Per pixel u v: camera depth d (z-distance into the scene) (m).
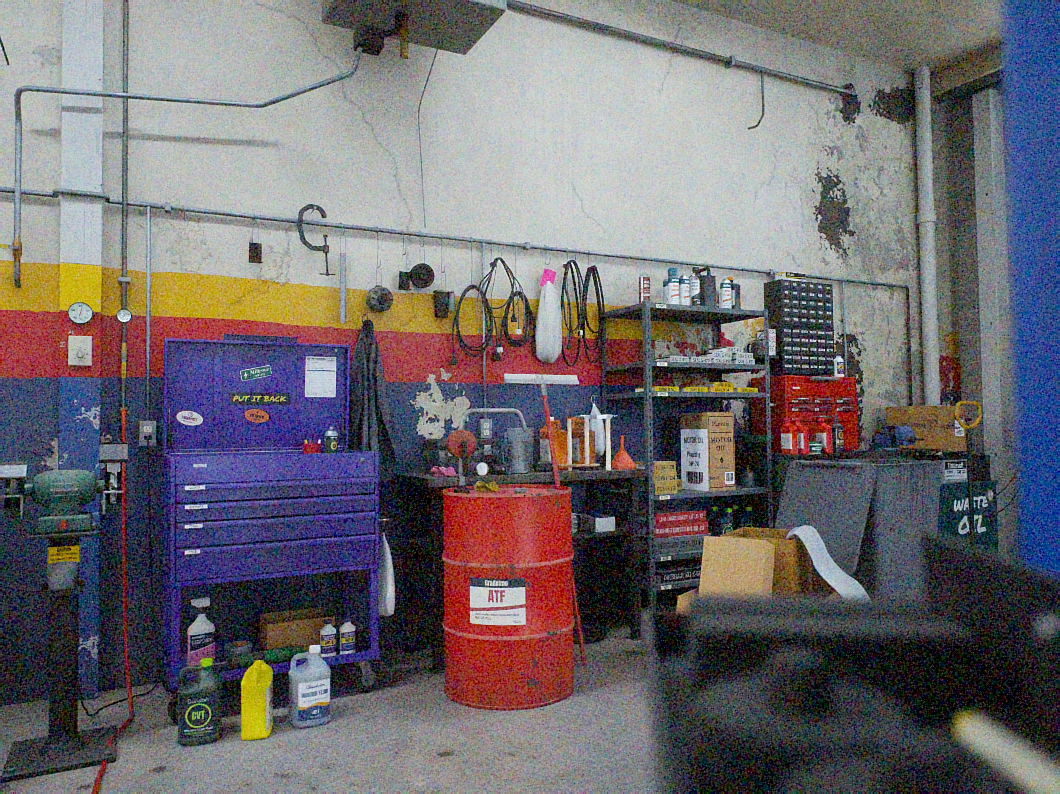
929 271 6.119
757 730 0.265
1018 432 0.366
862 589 3.670
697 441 4.670
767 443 4.786
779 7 5.282
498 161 4.544
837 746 0.252
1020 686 0.345
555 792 2.489
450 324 4.367
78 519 2.817
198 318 3.766
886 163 6.106
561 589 3.353
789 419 4.803
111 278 3.602
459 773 2.635
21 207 3.450
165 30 3.748
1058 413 0.332
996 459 5.995
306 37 4.058
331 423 3.929
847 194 5.889
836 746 0.252
